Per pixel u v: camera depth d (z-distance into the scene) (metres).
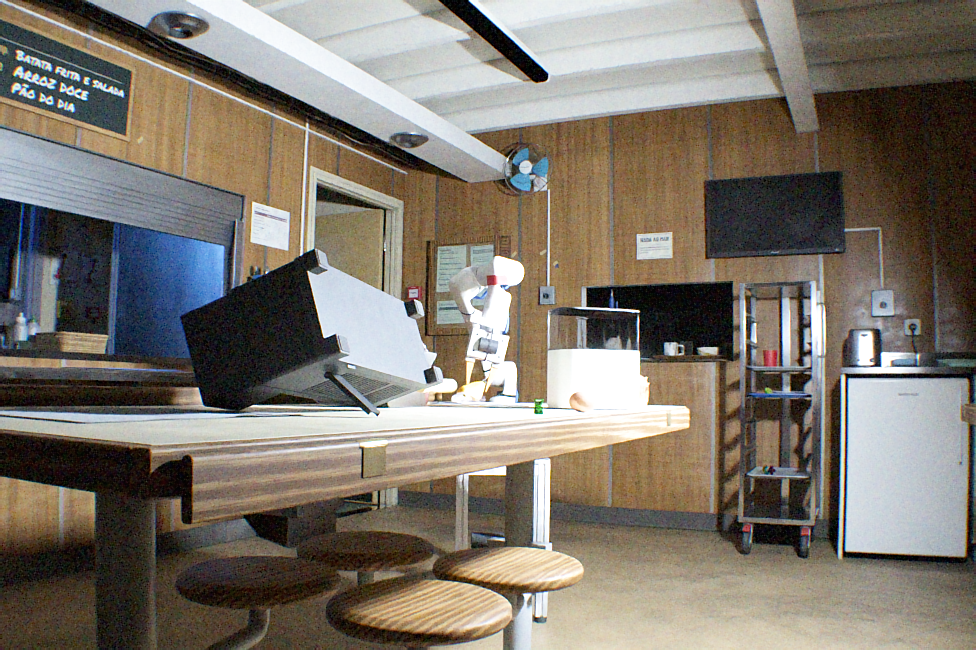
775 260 4.271
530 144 4.984
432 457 0.899
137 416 0.974
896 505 3.404
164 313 4.372
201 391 1.204
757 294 4.030
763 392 4.259
